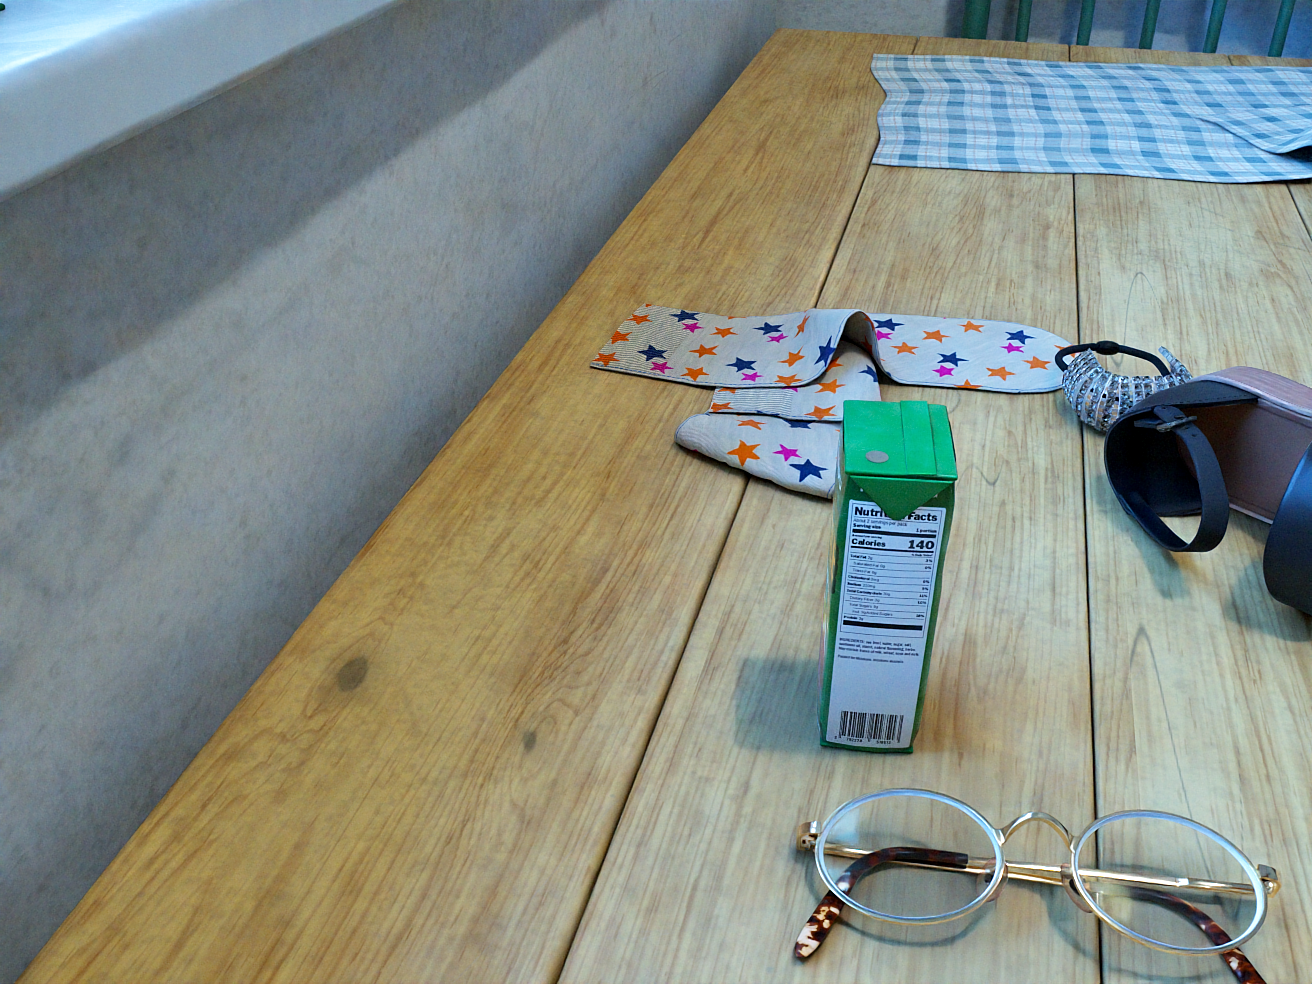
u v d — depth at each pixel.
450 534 0.544
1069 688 0.460
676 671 0.470
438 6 0.604
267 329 0.496
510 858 0.394
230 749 0.435
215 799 0.415
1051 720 0.446
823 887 0.384
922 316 0.725
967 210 0.875
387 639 0.485
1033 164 0.950
